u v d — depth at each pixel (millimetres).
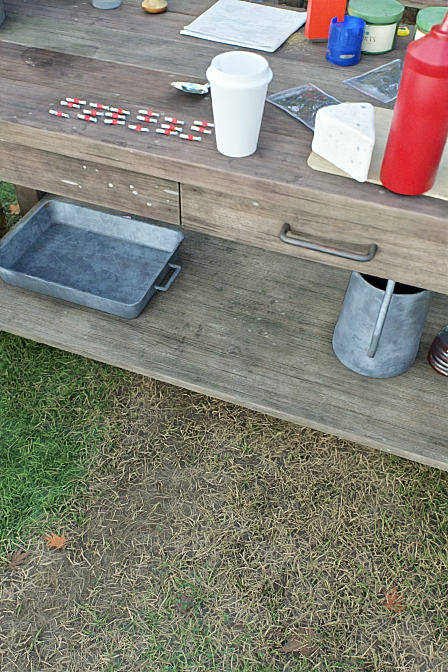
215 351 1507
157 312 1594
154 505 1492
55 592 1352
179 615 1323
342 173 920
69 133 993
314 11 1197
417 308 1320
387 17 1158
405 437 1348
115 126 1010
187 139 986
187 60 1179
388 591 1364
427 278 976
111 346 1513
